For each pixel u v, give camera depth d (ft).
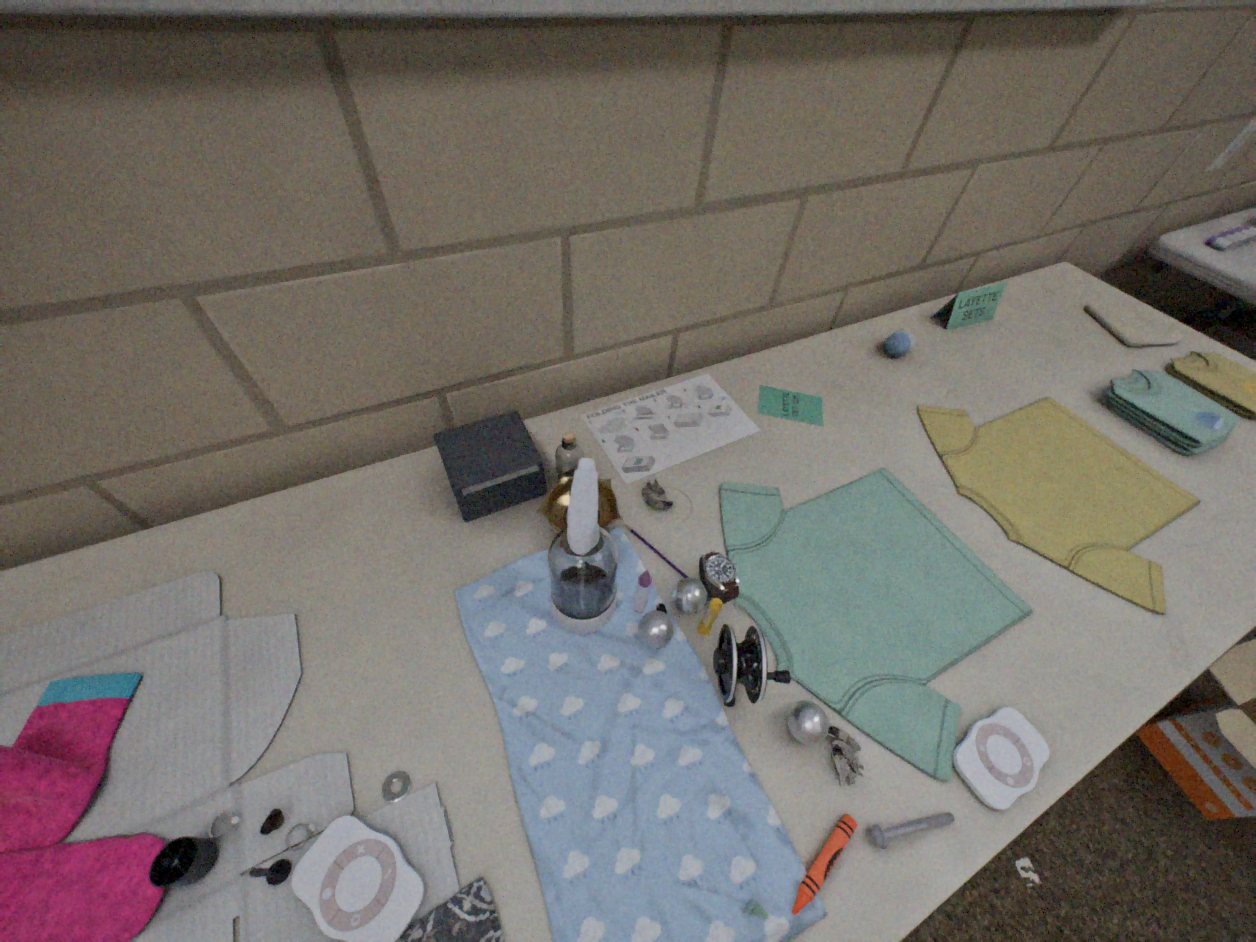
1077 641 2.096
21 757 1.452
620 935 1.418
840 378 3.067
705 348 3.059
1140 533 2.462
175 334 1.710
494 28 1.516
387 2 1.288
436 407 2.438
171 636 1.823
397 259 1.863
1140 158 3.808
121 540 2.048
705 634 1.966
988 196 3.266
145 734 1.630
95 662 1.752
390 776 1.608
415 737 1.688
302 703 1.726
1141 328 3.621
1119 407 3.033
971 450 2.738
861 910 1.499
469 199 1.824
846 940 1.455
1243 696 3.626
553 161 1.864
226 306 1.714
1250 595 2.307
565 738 1.714
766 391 2.934
